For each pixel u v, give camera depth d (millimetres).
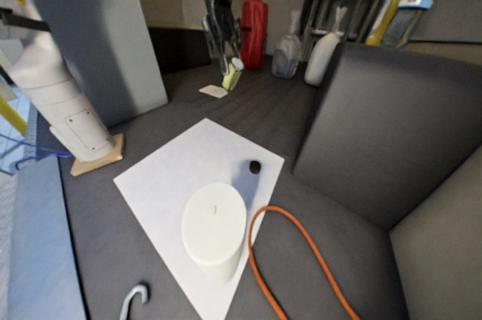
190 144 432
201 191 132
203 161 380
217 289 193
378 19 422
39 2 270
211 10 264
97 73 399
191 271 206
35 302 160
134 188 303
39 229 221
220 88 859
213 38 266
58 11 297
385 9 399
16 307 153
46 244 207
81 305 165
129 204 275
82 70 369
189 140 447
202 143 439
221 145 438
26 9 191
